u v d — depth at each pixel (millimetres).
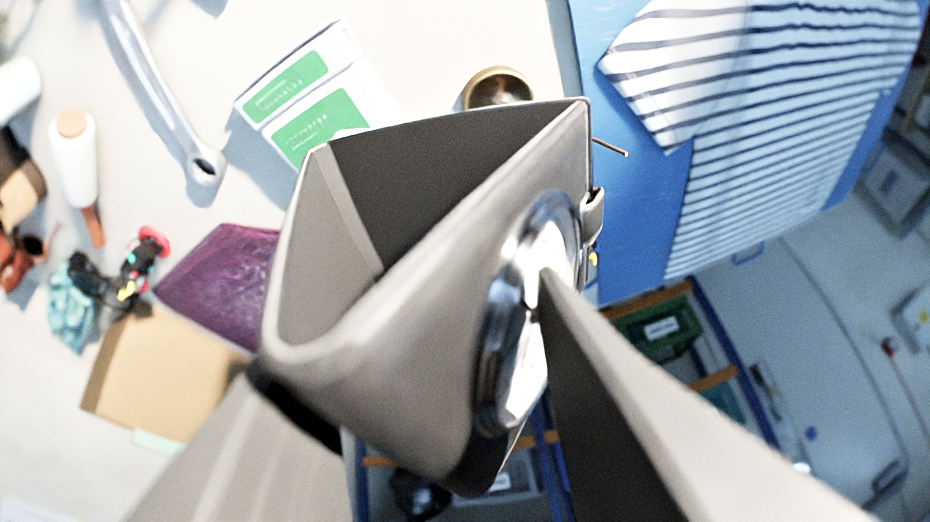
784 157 322
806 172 356
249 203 258
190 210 242
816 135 298
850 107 264
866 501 545
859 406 863
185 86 159
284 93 173
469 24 190
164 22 117
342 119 199
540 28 200
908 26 152
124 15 90
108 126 144
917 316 840
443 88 224
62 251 200
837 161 350
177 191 221
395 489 1077
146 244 230
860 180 1474
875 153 1263
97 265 245
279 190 257
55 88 86
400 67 204
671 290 1275
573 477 50
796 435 982
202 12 127
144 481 324
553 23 198
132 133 161
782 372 1192
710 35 198
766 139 293
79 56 88
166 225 244
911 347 819
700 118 263
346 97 188
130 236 236
